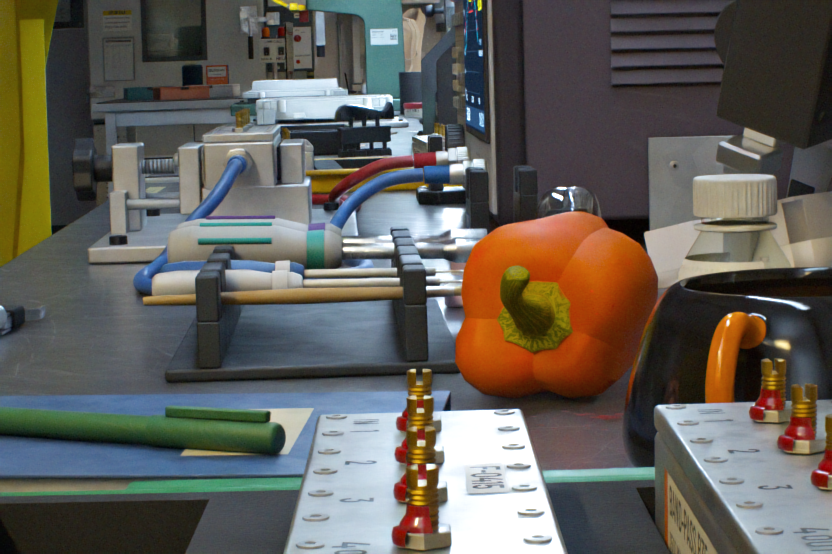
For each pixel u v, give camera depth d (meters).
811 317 0.585
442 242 1.070
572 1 1.402
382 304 1.082
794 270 0.668
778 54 1.017
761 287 0.668
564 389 0.793
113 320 1.094
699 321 0.602
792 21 1.007
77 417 0.675
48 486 0.626
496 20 1.399
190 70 8.365
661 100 1.411
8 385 0.879
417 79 4.819
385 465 0.443
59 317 1.114
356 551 0.366
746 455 0.442
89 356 0.961
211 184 1.467
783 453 0.443
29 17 3.121
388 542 0.373
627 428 0.628
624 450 0.698
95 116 10.360
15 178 3.166
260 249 1.013
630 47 1.403
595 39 1.405
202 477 0.619
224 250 0.991
